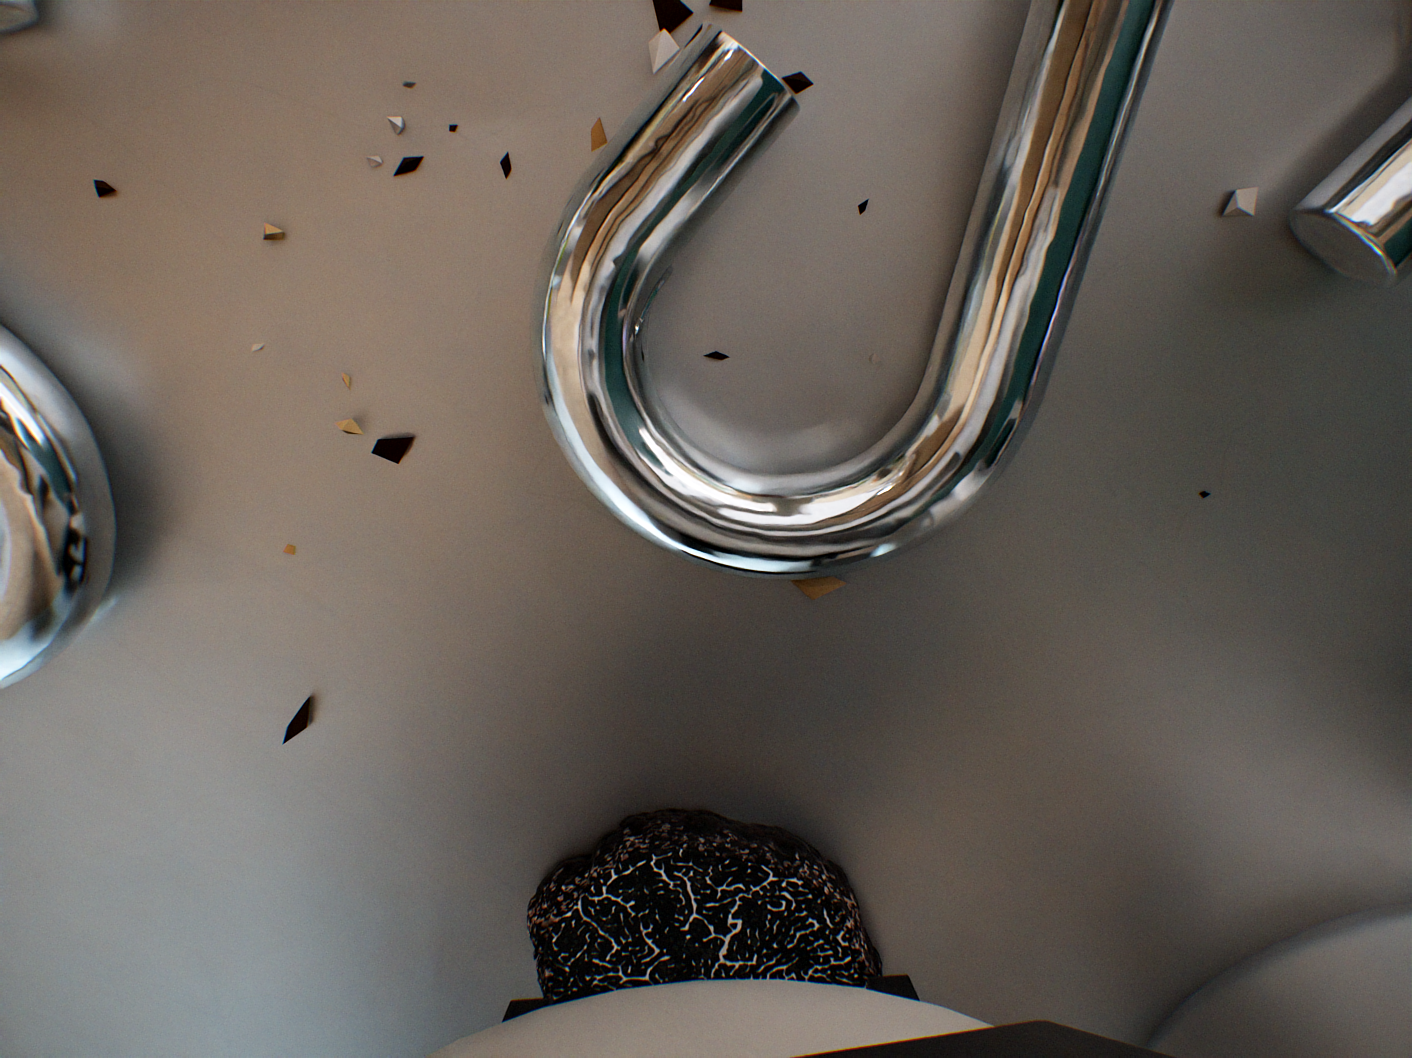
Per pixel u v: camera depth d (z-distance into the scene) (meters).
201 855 0.120
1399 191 0.081
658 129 0.081
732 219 0.094
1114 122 0.079
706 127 0.080
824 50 0.089
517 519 0.105
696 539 0.092
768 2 0.088
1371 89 0.088
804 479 0.094
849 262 0.095
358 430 0.101
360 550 0.106
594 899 0.111
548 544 0.105
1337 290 0.094
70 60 0.091
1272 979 0.114
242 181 0.094
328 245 0.096
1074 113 0.079
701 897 0.111
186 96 0.092
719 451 0.101
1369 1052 0.103
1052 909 0.119
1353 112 0.089
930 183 0.092
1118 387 0.098
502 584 0.107
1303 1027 0.108
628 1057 0.058
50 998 0.129
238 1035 0.130
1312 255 0.093
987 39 0.088
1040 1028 0.061
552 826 0.117
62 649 0.104
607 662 0.110
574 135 0.092
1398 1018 0.104
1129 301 0.095
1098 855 0.116
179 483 0.104
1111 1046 0.059
